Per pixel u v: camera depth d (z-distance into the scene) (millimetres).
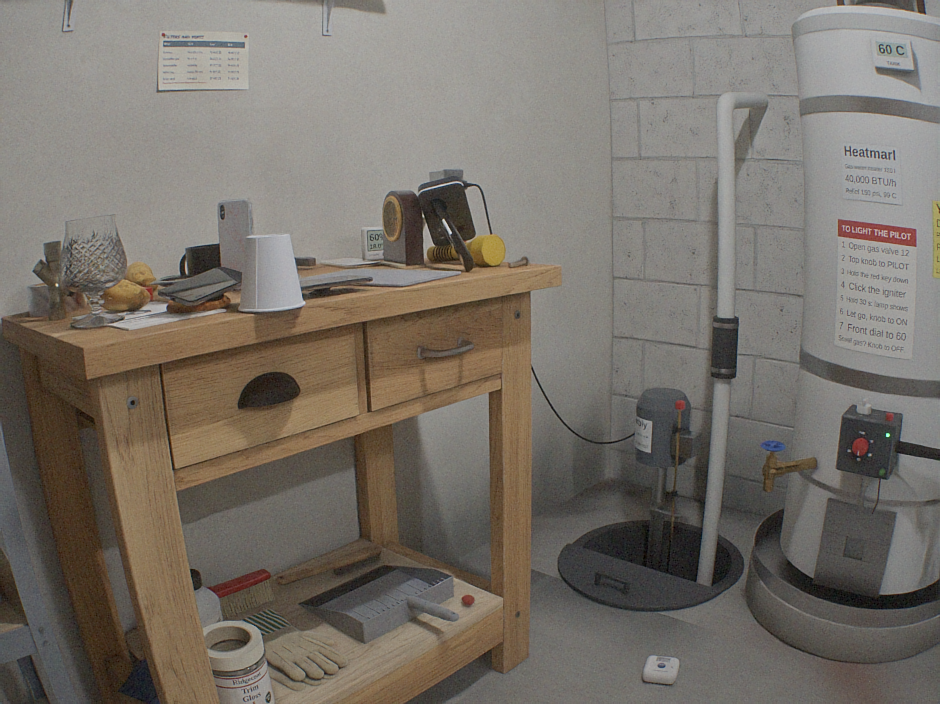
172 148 1302
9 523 795
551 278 1377
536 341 2227
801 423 1616
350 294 1068
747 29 1940
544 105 2099
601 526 2279
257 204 1468
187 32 1262
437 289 1163
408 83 1708
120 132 1212
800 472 1615
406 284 1133
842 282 1408
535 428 2289
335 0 1505
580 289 2361
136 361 814
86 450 1266
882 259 1311
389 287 1131
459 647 1427
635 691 1467
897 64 1151
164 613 933
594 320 2447
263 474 1581
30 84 1046
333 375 1099
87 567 1238
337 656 1272
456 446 2032
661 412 1988
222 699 1074
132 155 1242
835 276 1427
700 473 2402
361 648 1336
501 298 1360
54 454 1170
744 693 1407
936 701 1200
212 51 1315
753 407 2227
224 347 902
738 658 1538
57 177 1136
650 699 1434
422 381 1238
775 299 2106
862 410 1352
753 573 1730
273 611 1425
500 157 1990
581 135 2254
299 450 1079
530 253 2146
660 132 2246
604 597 1836
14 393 1140
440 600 1492
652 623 1726
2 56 984
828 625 1457
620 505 2430
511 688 1511
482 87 1897
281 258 928
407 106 1719
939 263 1243
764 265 2108
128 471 874
